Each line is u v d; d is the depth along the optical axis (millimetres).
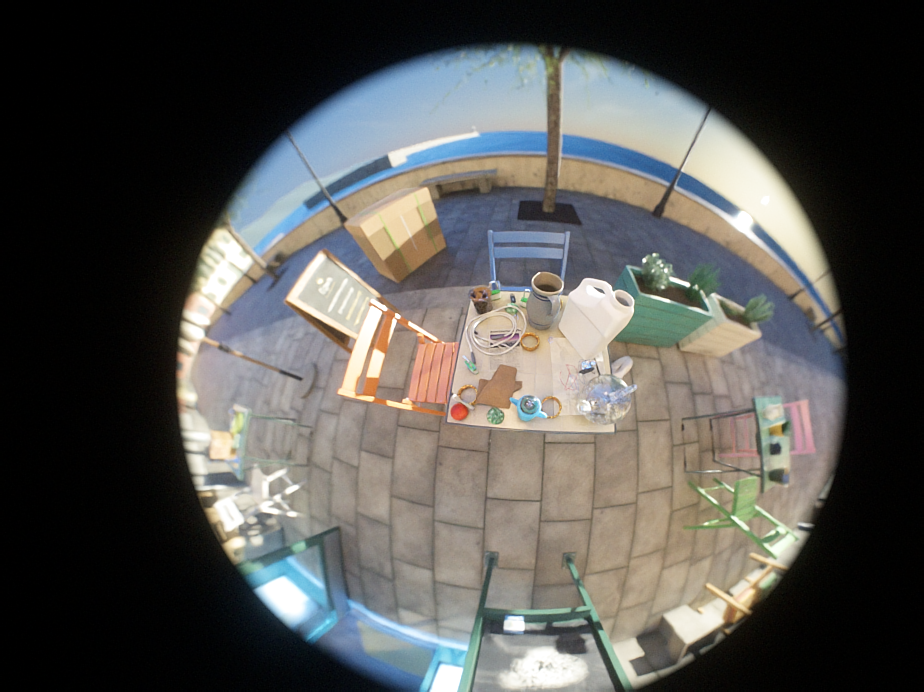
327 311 865
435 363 898
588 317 462
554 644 277
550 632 341
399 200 1106
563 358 617
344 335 1255
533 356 622
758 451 462
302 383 1299
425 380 868
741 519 481
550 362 614
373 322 634
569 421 546
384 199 1219
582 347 575
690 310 853
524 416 419
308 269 662
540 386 586
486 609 440
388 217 1145
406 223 1342
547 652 242
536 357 621
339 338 1191
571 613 417
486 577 705
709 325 988
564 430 538
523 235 777
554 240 789
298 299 643
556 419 550
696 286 786
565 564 872
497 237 786
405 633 551
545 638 311
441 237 1823
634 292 899
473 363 612
